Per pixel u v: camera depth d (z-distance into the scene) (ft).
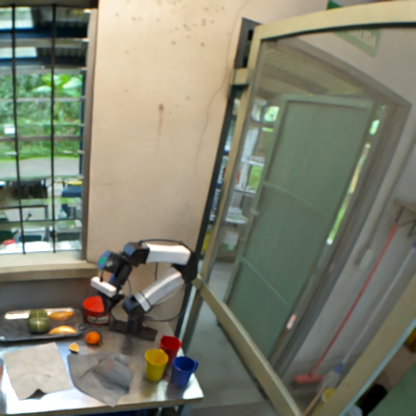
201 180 3.363
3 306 4.304
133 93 2.511
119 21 1.905
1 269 3.806
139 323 4.049
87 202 3.514
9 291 4.144
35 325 3.937
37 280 4.104
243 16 1.855
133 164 3.133
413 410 4.615
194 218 3.756
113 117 2.692
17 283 4.077
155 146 2.994
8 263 3.935
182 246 3.584
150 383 3.583
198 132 2.899
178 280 3.751
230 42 2.093
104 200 3.426
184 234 3.920
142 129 2.829
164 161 3.142
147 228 3.790
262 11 1.789
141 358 3.866
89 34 2.042
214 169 3.268
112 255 3.207
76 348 3.868
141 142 2.943
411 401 4.681
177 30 2.003
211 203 3.619
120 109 2.633
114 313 4.501
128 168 3.163
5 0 1.683
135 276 4.321
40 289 4.218
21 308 4.391
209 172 3.290
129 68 2.298
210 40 2.084
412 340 5.520
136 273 4.286
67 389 3.430
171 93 2.537
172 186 3.393
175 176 3.298
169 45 2.128
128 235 3.829
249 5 1.751
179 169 3.234
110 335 4.136
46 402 3.283
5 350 3.798
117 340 4.073
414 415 4.580
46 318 4.014
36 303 4.378
